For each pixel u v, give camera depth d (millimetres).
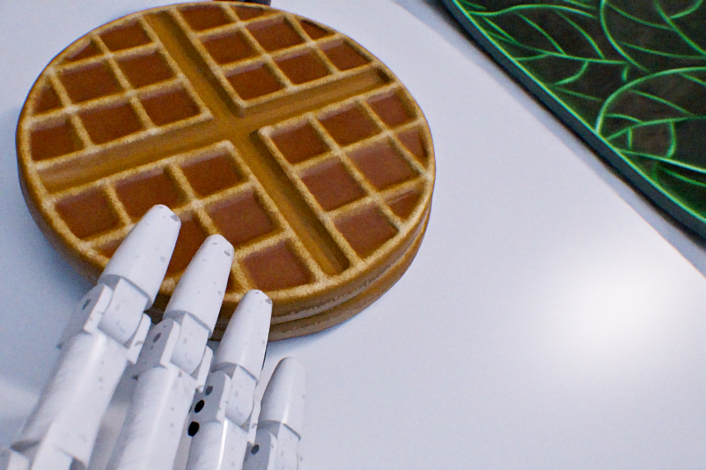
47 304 213
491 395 213
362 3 346
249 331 152
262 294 163
